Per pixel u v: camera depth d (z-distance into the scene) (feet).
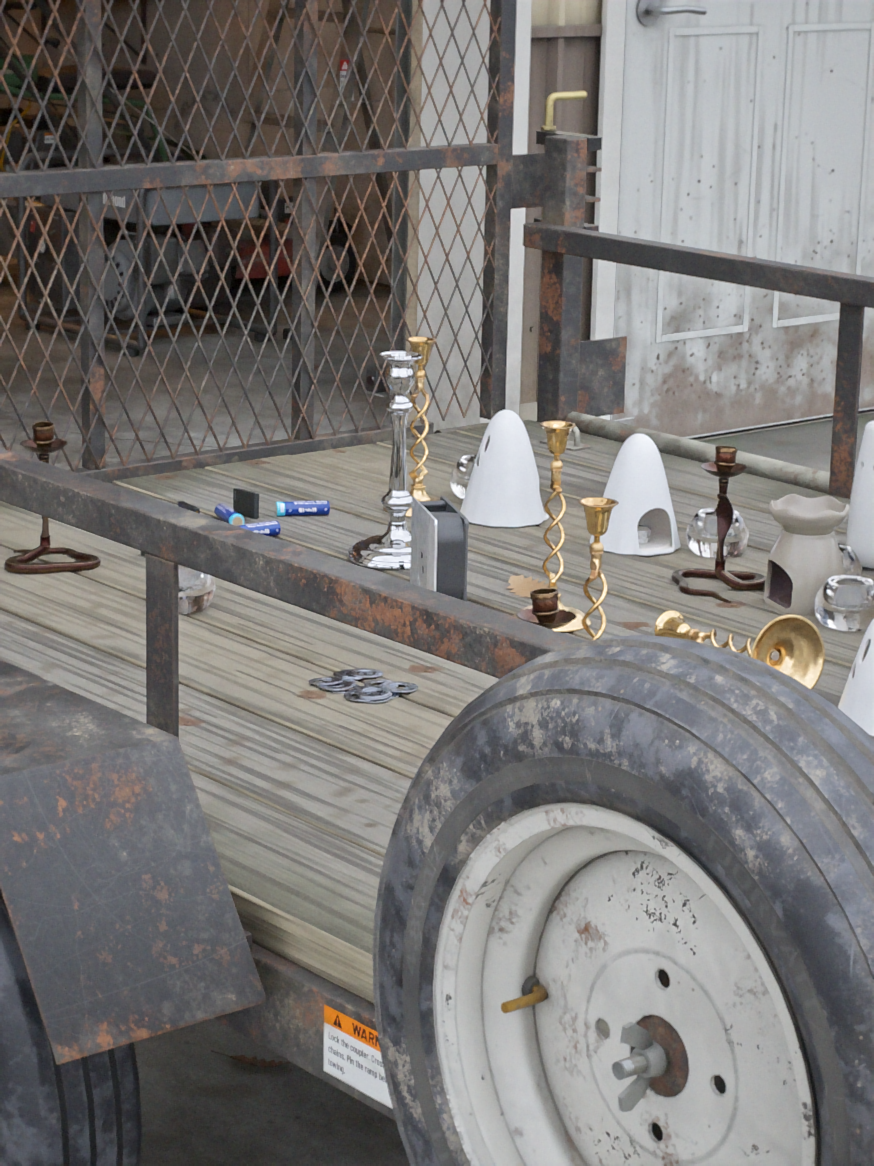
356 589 6.603
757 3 19.845
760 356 20.646
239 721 8.722
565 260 13.275
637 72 19.233
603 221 19.247
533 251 19.049
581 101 19.029
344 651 9.502
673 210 19.741
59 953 6.706
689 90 19.592
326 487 11.971
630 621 9.965
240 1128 9.229
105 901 6.830
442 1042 5.882
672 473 12.401
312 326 12.679
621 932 5.588
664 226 19.704
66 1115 7.082
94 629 9.711
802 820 4.984
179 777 7.083
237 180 12.213
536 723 5.466
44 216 24.219
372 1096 6.858
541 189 13.467
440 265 19.033
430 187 18.993
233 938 6.994
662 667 5.295
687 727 5.158
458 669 9.320
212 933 6.966
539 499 11.390
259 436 20.259
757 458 12.521
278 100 28.326
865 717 8.442
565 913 5.750
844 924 4.920
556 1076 5.851
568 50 18.868
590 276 19.445
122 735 7.126
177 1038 9.919
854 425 11.937
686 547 11.076
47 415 11.834
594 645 5.544
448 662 9.399
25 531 11.079
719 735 5.120
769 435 20.685
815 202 20.677
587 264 19.402
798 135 20.406
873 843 4.956
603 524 8.562
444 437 13.077
